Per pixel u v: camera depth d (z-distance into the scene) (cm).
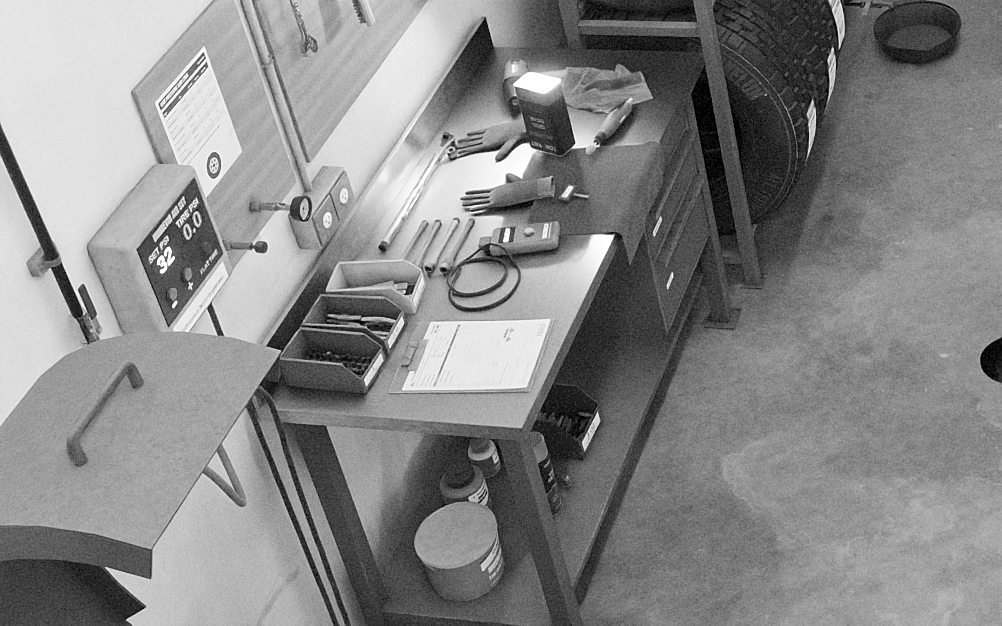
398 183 462.1
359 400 400.6
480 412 393.2
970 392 508.8
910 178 591.9
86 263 348.6
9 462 276.1
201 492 387.1
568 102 485.9
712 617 454.3
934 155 600.6
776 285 555.6
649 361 504.3
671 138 491.1
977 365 517.3
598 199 450.9
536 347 407.7
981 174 589.5
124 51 358.5
